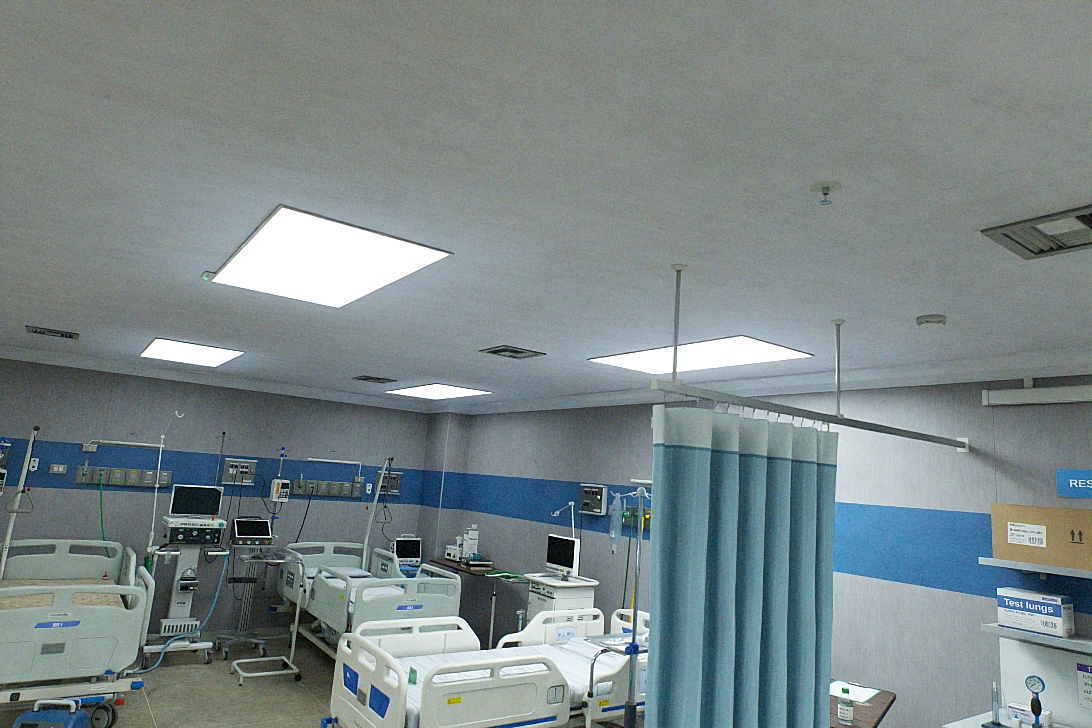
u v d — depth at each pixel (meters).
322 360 5.366
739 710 2.363
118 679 4.294
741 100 1.385
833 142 1.520
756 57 1.246
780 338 3.430
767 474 2.609
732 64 1.271
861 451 4.039
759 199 1.841
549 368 4.906
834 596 4.028
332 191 2.011
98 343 5.383
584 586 5.348
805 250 2.192
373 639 4.050
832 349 3.588
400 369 5.528
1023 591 3.123
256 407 7.097
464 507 7.754
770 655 2.465
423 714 3.188
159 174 1.984
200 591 6.630
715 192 1.819
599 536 5.805
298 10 1.213
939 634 3.535
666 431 2.402
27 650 4.020
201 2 1.212
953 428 3.644
